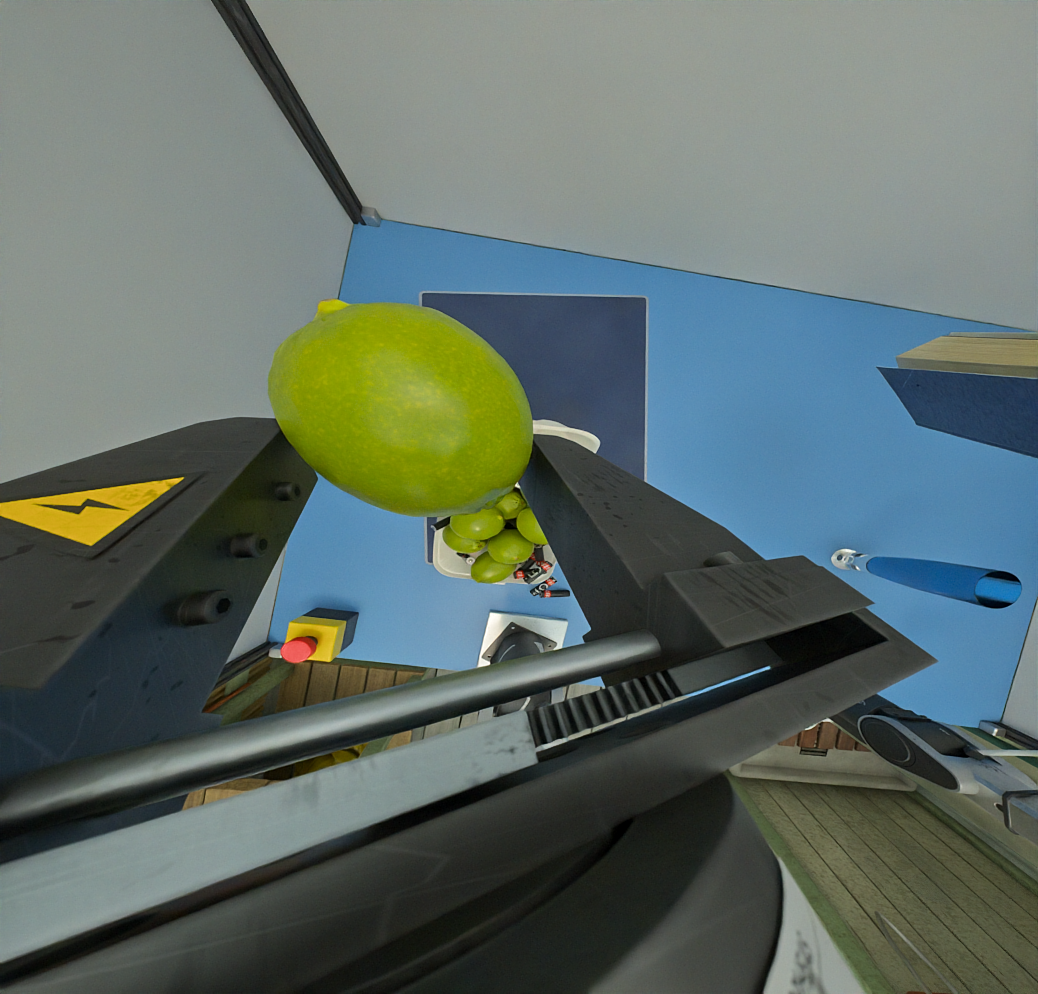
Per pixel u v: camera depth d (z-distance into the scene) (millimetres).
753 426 470
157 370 259
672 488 470
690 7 220
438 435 57
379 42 259
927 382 251
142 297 240
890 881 937
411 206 410
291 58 277
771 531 479
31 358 196
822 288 454
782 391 469
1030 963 787
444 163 350
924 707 502
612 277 452
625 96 272
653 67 252
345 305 61
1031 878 979
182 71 233
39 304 194
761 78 250
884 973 737
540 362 450
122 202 218
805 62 238
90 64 192
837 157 295
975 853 1055
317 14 248
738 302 461
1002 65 227
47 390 205
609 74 260
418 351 53
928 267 397
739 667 55
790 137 285
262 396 359
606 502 67
